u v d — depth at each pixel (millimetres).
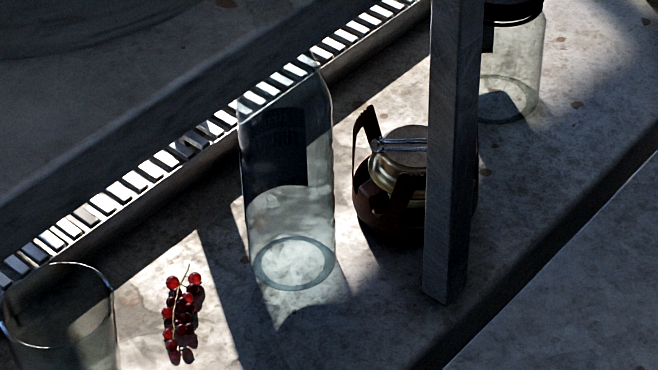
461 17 710
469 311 865
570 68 1078
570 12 1147
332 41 1069
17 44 538
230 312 866
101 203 916
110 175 515
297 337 847
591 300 752
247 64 557
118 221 916
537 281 767
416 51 1104
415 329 849
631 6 1153
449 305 865
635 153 1004
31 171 483
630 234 796
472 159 795
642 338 727
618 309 746
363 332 848
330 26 595
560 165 977
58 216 500
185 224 938
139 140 520
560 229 938
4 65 540
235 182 973
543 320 741
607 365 712
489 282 881
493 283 882
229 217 942
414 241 907
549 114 1028
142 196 926
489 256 901
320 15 585
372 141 916
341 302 871
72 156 493
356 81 1071
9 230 480
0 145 496
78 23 539
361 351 835
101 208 913
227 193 964
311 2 576
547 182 962
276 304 871
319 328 852
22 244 490
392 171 900
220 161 985
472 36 727
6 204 473
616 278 766
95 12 539
